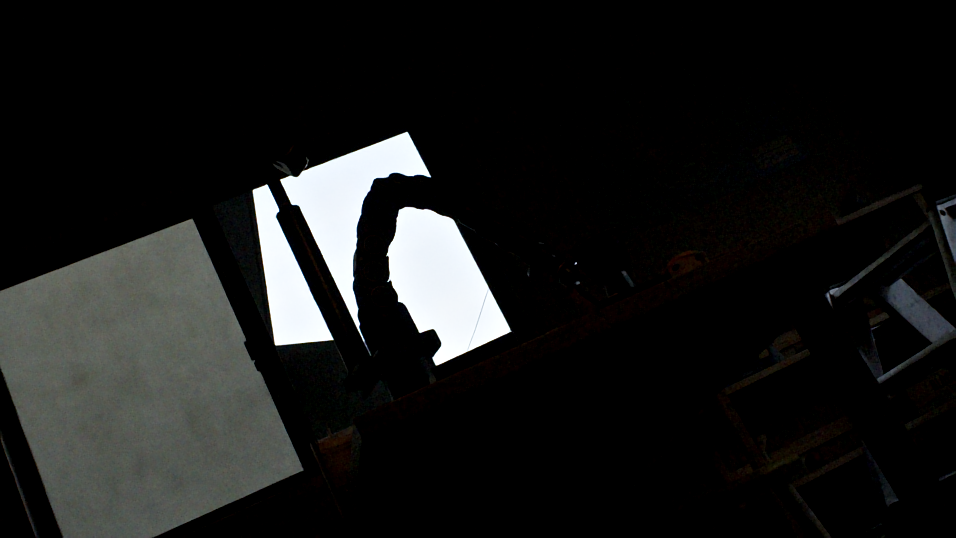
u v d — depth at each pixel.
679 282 1.806
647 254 3.561
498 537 3.157
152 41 3.641
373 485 1.993
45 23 3.403
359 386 2.208
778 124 3.787
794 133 3.779
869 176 3.753
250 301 3.401
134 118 3.544
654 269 3.545
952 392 3.238
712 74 3.832
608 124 3.717
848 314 2.696
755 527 3.245
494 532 3.161
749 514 3.214
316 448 3.119
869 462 2.547
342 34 3.736
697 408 2.456
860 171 3.756
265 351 3.349
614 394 1.809
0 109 3.506
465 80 3.722
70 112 3.528
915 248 2.484
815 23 3.957
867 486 3.356
